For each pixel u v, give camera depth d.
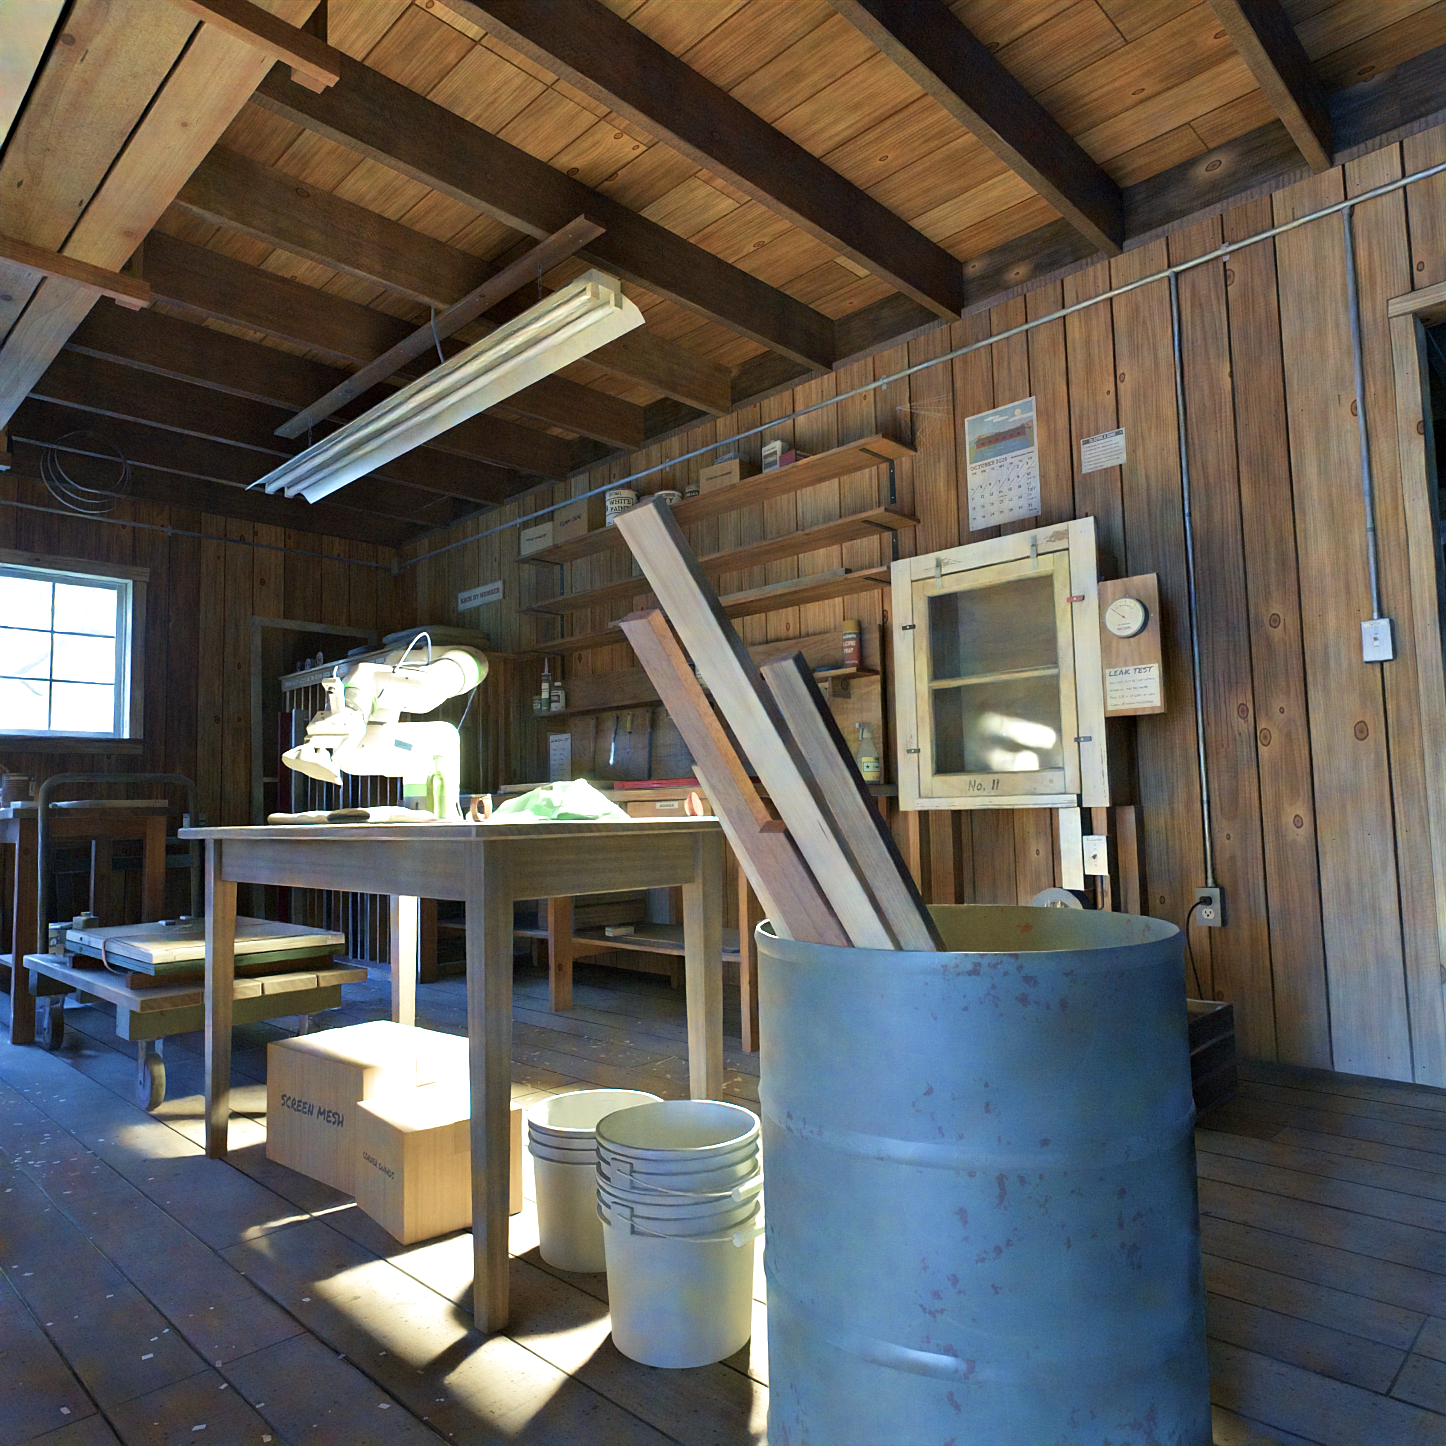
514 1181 1.939
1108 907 2.900
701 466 4.712
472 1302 1.588
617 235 3.352
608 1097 1.914
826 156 3.157
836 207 3.216
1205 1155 2.169
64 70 2.060
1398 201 2.780
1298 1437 1.206
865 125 3.018
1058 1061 1.012
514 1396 1.326
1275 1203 1.906
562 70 2.452
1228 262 3.089
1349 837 2.800
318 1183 2.125
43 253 2.689
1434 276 2.714
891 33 2.365
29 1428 1.281
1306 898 2.868
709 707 1.003
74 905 5.311
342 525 6.440
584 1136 1.679
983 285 3.717
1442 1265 1.639
